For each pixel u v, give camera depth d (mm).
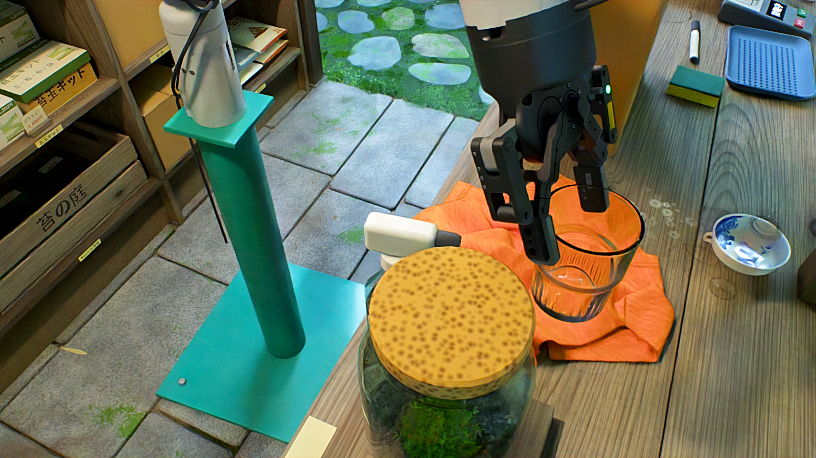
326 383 627
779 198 816
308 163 2096
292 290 1412
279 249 1278
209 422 1458
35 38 1449
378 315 286
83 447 1414
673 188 828
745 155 876
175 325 1644
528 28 334
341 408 608
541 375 634
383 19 2756
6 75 1355
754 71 1016
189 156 1838
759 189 828
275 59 2181
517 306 290
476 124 2250
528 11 330
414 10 2826
